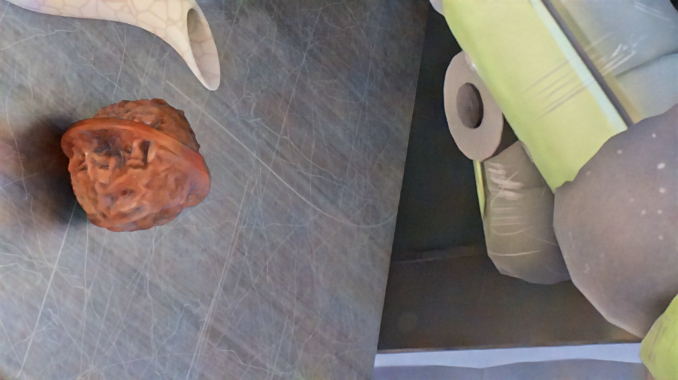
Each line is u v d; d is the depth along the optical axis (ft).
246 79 1.446
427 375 2.152
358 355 1.509
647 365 0.354
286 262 1.436
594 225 0.350
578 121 0.361
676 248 0.334
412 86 1.736
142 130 1.126
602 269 0.351
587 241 0.353
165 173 1.133
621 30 0.365
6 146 1.147
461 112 0.538
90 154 1.157
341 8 1.635
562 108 0.365
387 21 1.719
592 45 0.365
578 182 0.360
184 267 1.300
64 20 1.237
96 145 1.153
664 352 0.339
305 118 1.522
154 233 1.276
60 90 1.214
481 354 2.300
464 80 0.536
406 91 1.721
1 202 1.129
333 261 1.508
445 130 2.686
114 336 1.204
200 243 1.327
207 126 1.375
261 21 1.492
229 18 1.444
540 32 0.374
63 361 1.148
